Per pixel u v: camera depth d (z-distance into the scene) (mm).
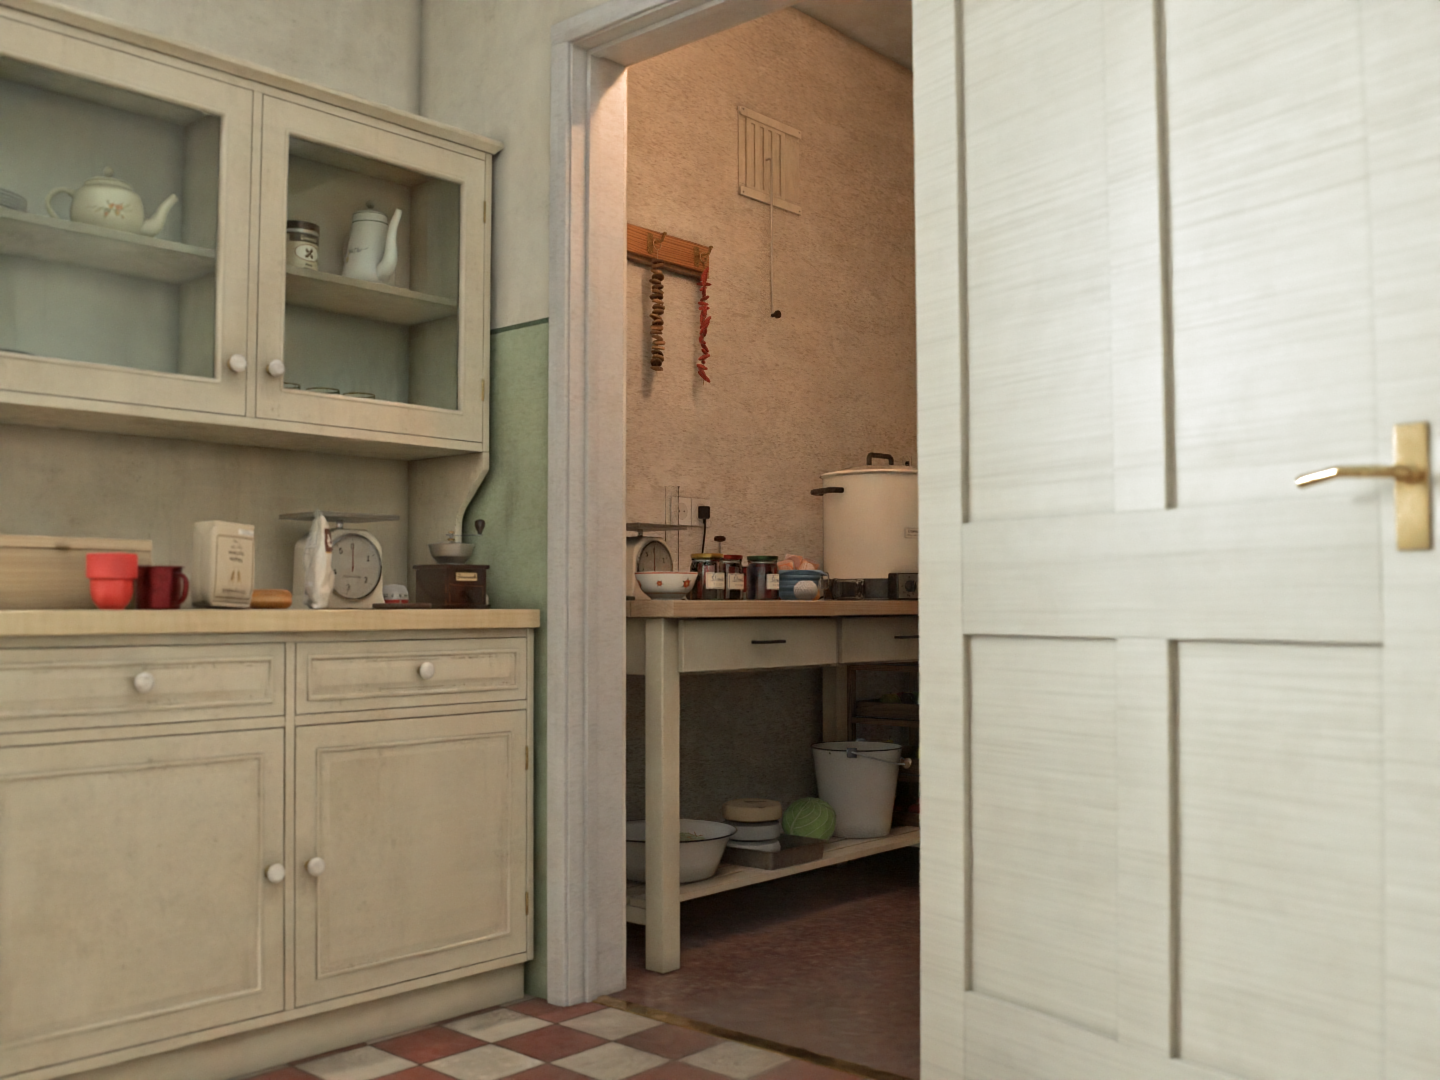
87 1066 2186
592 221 2978
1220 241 1796
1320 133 1672
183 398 2520
